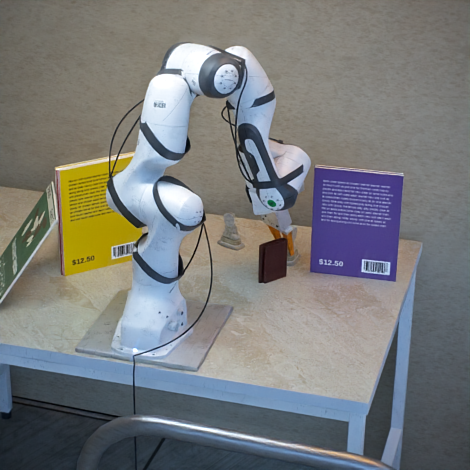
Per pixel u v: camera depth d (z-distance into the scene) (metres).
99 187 3.359
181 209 2.917
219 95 2.909
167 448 4.121
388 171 3.612
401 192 3.289
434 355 3.809
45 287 3.357
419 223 3.648
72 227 3.366
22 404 4.342
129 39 3.690
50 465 4.034
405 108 3.519
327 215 3.364
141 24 3.659
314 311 3.255
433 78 3.460
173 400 4.176
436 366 3.823
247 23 3.559
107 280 3.394
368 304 3.289
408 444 3.967
